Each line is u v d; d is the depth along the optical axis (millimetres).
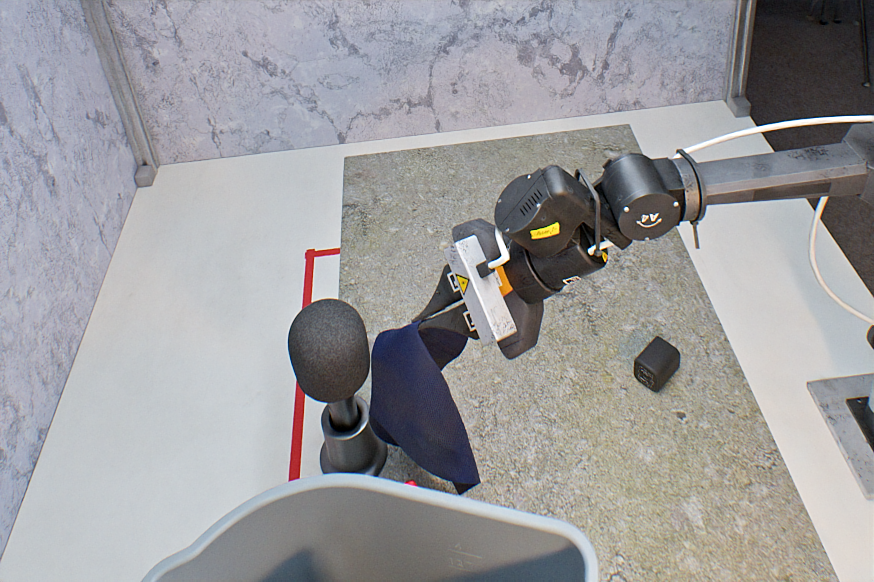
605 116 1520
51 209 1139
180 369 1124
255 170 1481
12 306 1010
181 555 659
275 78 1444
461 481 857
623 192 697
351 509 712
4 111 1044
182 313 1209
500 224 711
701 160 1391
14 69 1081
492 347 1104
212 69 1426
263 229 1347
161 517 949
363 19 1396
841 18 3190
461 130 1525
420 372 841
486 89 1485
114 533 938
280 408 1057
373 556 742
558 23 1426
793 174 710
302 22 1392
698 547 865
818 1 3357
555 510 912
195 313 1207
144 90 1439
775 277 1163
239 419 1049
